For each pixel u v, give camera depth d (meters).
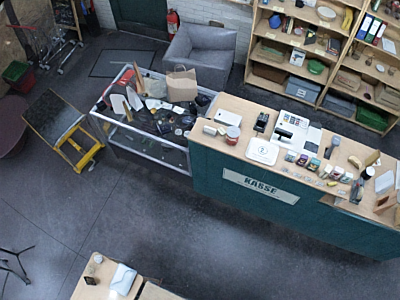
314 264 2.598
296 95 3.412
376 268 2.547
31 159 3.087
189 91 2.235
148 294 1.800
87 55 3.901
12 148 2.679
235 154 1.887
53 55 3.735
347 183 1.795
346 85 2.965
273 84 3.529
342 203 1.946
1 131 2.787
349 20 2.289
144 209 2.848
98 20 4.086
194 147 2.026
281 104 3.491
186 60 2.844
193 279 2.536
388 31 2.372
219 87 3.039
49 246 2.618
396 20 2.040
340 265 2.583
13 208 2.787
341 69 2.940
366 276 2.514
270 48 3.260
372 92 2.998
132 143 2.735
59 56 3.917
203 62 2.852
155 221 2.793
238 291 2.486
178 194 2.931
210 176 2.390
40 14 3.593
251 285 2.513
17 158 3.089
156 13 3.594
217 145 1.917
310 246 2.684
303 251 2.661
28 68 3.379
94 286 1.796
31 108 2.669
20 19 3.234
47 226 2.718
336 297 2.432
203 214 2.836
